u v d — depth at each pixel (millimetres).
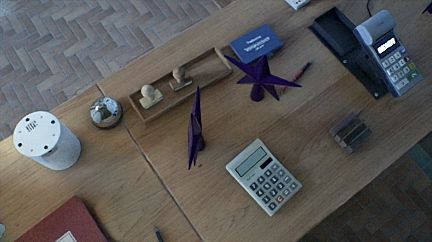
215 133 915
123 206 849
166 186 869
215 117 930
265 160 877
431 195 1781
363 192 1787
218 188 866
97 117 883
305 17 1041
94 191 861
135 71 975
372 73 952
